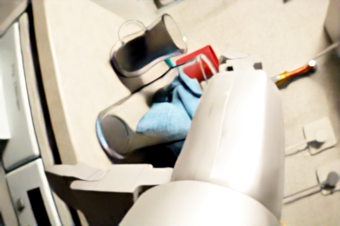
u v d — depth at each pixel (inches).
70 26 14.30
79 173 5.44
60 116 11.97
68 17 14.39
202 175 3.60
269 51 30.88
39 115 13.22
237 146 3.75
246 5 32.01
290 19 29.71
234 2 32.66
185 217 2.66
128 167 5.32
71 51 13.67
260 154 3.66
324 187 27.32
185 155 4.07
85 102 13.32
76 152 11.57
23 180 13.67
